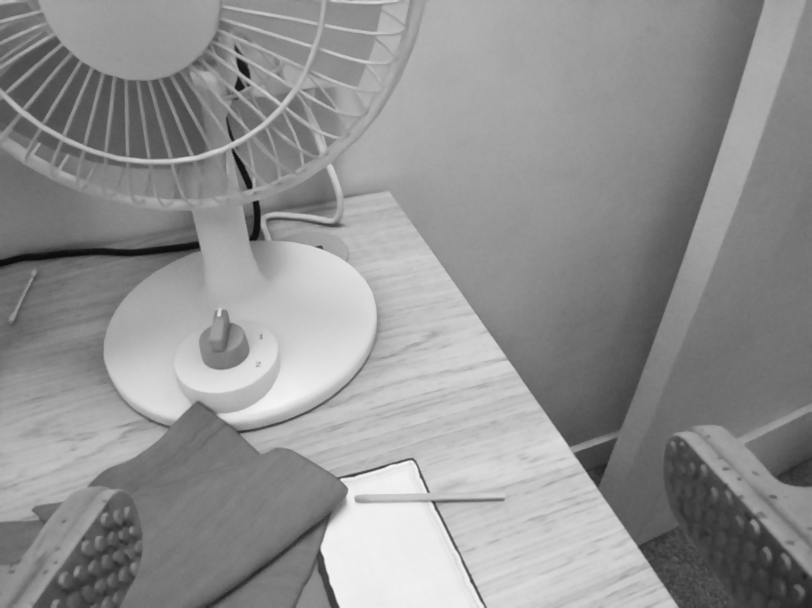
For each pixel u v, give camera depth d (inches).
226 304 16.84
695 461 4.22
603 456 47.71
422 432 15.56
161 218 22.98
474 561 12.84
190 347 15.88
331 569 12.67
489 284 31.55
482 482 14.39
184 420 14.99
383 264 21.16
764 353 32.51
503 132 26.05
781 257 26.95
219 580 11.75
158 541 12.32
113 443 15.19
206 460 14.59
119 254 21.52
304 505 12.91
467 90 24.20
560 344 36.98
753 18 26.74
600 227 31.85
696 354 28.06
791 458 45.66
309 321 17.24
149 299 18.24
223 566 11.97
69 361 17.47
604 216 31.44
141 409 15.62
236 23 10.08
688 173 31.68
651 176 30.84
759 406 37.09
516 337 35.04
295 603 12.02
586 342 37.84
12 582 3.41
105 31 9.73
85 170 20.78
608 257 33.57
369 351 17.56
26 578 3.45
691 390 30.22
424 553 12.96
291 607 11.91
